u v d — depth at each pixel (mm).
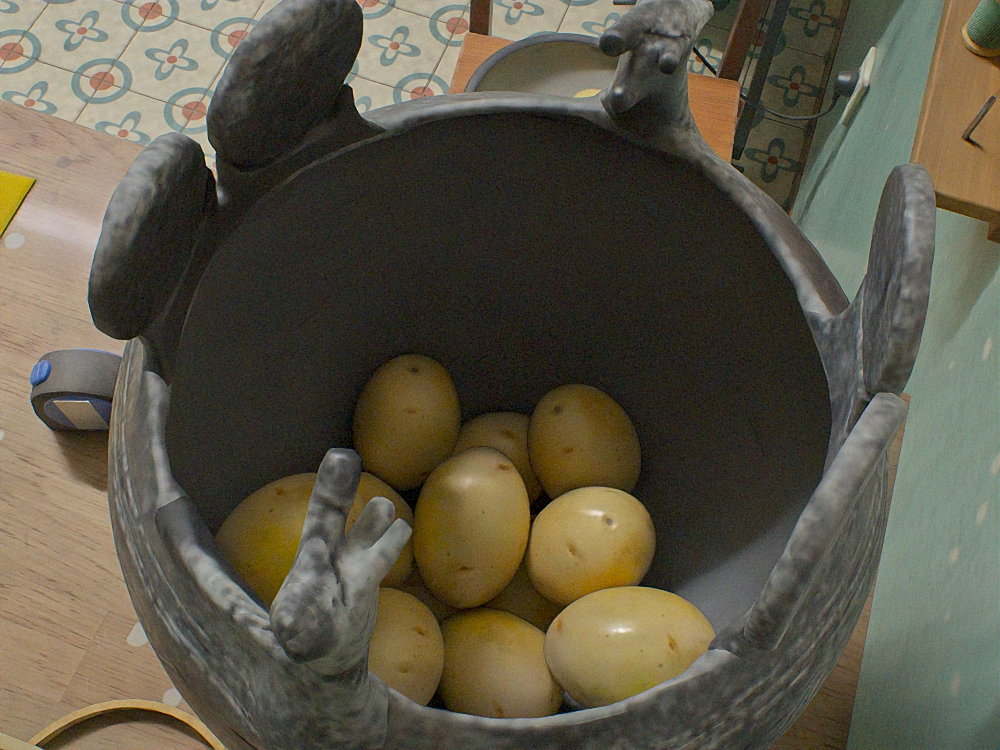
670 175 477
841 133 1480
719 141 1348
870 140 1221
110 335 315
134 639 618
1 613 622
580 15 2044
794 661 335
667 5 359
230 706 331
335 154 413
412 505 638
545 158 502
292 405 562
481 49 1402
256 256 491
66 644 615
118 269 292
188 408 489
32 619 621
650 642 455
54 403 624
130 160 774
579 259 563
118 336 316
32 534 644
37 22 1977
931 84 643
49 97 1898
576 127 469
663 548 577
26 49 1946
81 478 662
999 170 614
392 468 553
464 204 541
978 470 548
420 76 1957
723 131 1355
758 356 517
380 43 1990
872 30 1527
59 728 586
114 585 632
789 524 499
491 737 309
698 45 2020
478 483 496
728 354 536
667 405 577
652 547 509
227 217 375
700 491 563
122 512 357
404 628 469
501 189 532
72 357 626
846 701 618
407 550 523
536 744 311
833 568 335
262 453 549
